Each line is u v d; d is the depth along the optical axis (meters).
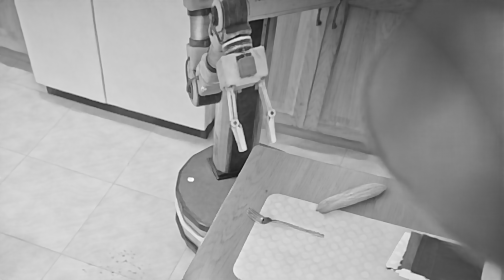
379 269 1.185
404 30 0.374
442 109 0.313
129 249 2.213
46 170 2.503
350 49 2.157
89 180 2.464
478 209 0.298
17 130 2.674
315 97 2.354
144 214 2.335
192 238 2.091
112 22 2.305
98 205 2.367
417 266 1.171
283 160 1.408
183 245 2.226
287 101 2.424
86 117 2.743
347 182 1.356
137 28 2.275
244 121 1.915
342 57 2.193
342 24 2.103
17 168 2.509
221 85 1.215
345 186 1.347
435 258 1.181
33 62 2.647
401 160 0.336
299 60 2.272
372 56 2.145
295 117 2.462
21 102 2.809
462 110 0.303
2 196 2.397
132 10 2.227
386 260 1.197
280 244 1.230
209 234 1.252
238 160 2.049
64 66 2.583
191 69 1.451
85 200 2.386
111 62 2.452
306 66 2.272
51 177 2.474
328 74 2.260
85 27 2.379
